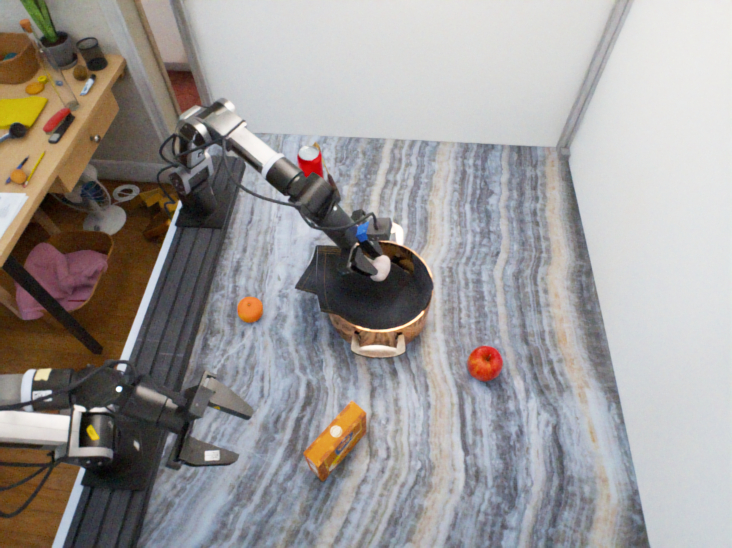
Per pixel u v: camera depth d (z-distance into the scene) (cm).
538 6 115.4
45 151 169.9
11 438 74.8
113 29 190.7
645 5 104.2
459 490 96.2
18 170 159.0
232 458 74.1
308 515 94.0
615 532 91.6
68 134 174.6
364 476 97.9
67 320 184.1
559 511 93.8
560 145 145.3
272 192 140.5
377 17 121.0
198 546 91.2
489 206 136.7
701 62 83.6
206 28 126.8
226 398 78.0
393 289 115.1
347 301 109.6
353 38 126.0
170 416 71.8
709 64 81.4
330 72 134.8
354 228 96.3
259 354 112.8
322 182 88.9
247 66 135.2
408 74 133.4
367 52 129.0
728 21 77.0
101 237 222.1
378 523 93.1
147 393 71.4
